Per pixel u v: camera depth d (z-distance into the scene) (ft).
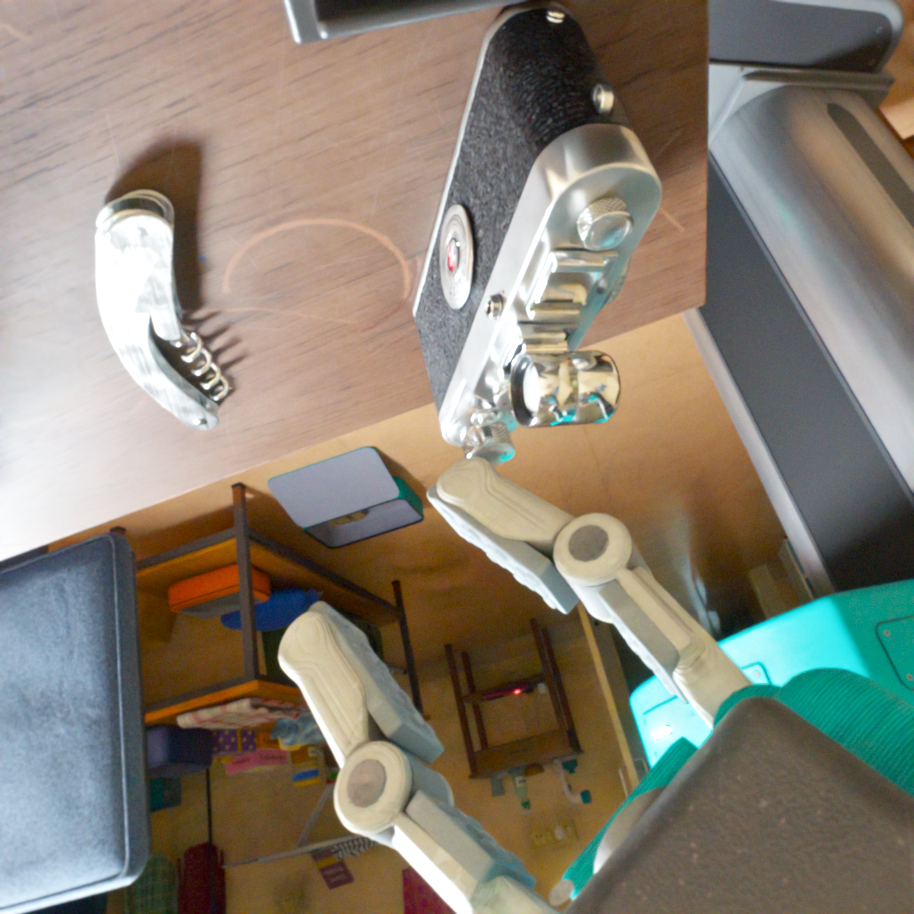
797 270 2.436
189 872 12.811
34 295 0.771
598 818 12.466
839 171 2.413
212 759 6.067
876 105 2.821
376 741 0.369
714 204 2.825
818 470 2.423
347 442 6.077
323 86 0.636
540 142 0.539
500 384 0.709
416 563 9.096
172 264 0.763
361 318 0.923
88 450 1.046
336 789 0.350
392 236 0.811
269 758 6.971
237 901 13.733
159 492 1.197
